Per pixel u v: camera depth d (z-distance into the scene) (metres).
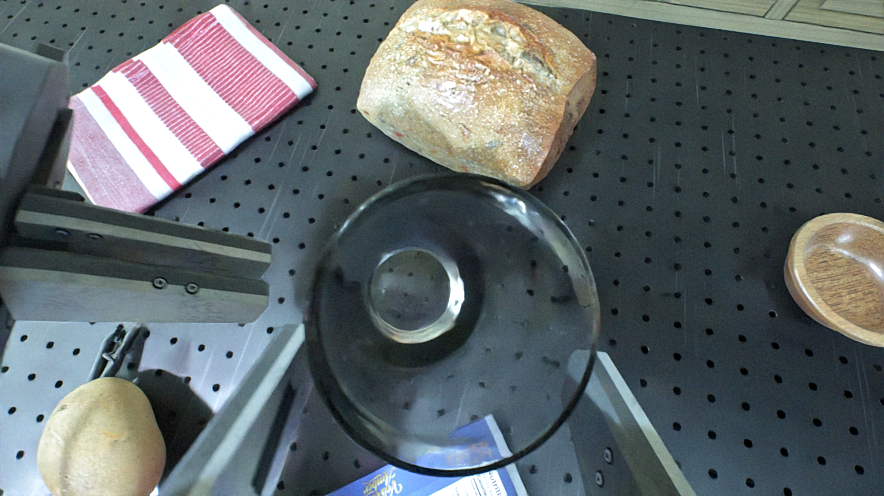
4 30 0.477
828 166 0.381
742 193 0.372
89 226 0.103
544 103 0.317
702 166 0.384
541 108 0.316
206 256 0.123
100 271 0.101
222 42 0.443
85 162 0.383
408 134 0.352
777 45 0.440
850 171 0.378
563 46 0.334
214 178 0.392
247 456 0.079
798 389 0.308
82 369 0.326
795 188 0.373
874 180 0.374
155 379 0.322
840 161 0.383
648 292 0.339
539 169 0.329
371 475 0.284
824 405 0.303
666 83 0.423
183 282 0.113
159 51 0.434
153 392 0.318
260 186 0.387
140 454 0.260
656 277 0.344
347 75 0.438
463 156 0.336
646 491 0.075
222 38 0.445
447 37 0.318
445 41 0.317
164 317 0.124
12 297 0.098
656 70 0.430
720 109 0.409
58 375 0.325
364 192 0.382
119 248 0.112
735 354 0.318
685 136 0.398
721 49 0.439
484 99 0.311
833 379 0.310
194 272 0.117
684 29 0.452
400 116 0.343
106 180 0.373
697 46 0.442
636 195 0.374
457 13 0.329
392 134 0.370
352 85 0.432
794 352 0.318
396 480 0.282
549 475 0.290
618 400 0.097
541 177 0.344
